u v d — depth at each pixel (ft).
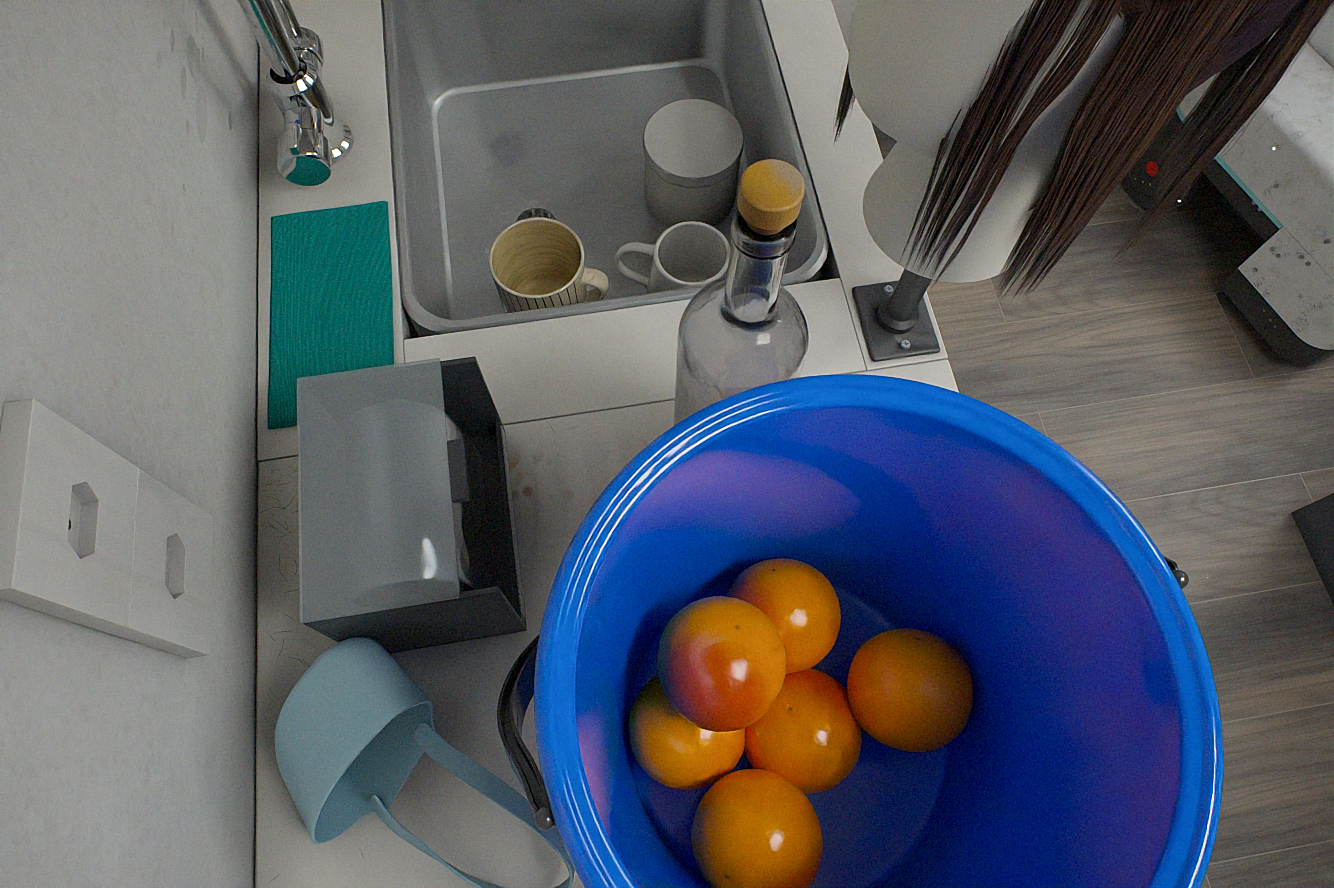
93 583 1.390
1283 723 4.888
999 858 1.480
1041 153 1.487
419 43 3.077
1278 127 4.973
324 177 2.385
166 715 1.626
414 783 1.931
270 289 2.405
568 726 1.137
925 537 1.650
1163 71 1.221
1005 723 1.657
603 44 3.263
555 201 3.153
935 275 1.864
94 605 1.384
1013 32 1.222
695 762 1.713
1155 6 1.125
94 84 1.714
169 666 1.663
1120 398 5.640
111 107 1.767
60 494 1.340
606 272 3.041
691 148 2.872
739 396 1.306
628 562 1.394
